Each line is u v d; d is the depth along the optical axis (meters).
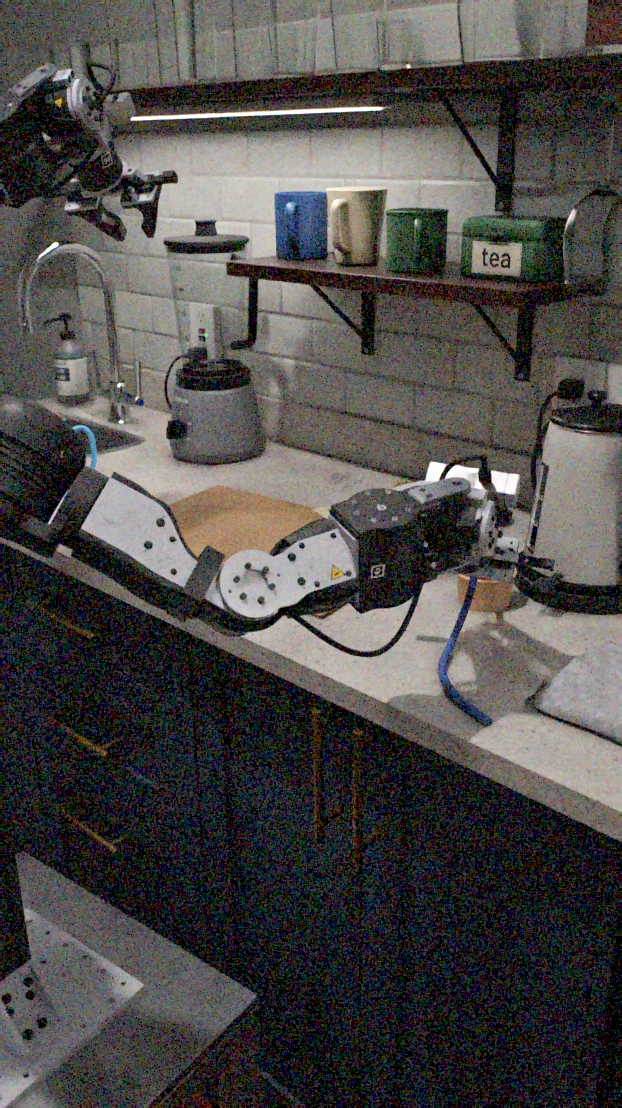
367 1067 1.246
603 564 1.158
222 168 1.774
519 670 1.048
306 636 1.127
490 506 0.900
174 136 1.839
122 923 1.303
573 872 0.918
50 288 2.284
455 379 1.547
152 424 1.990
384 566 0.870
